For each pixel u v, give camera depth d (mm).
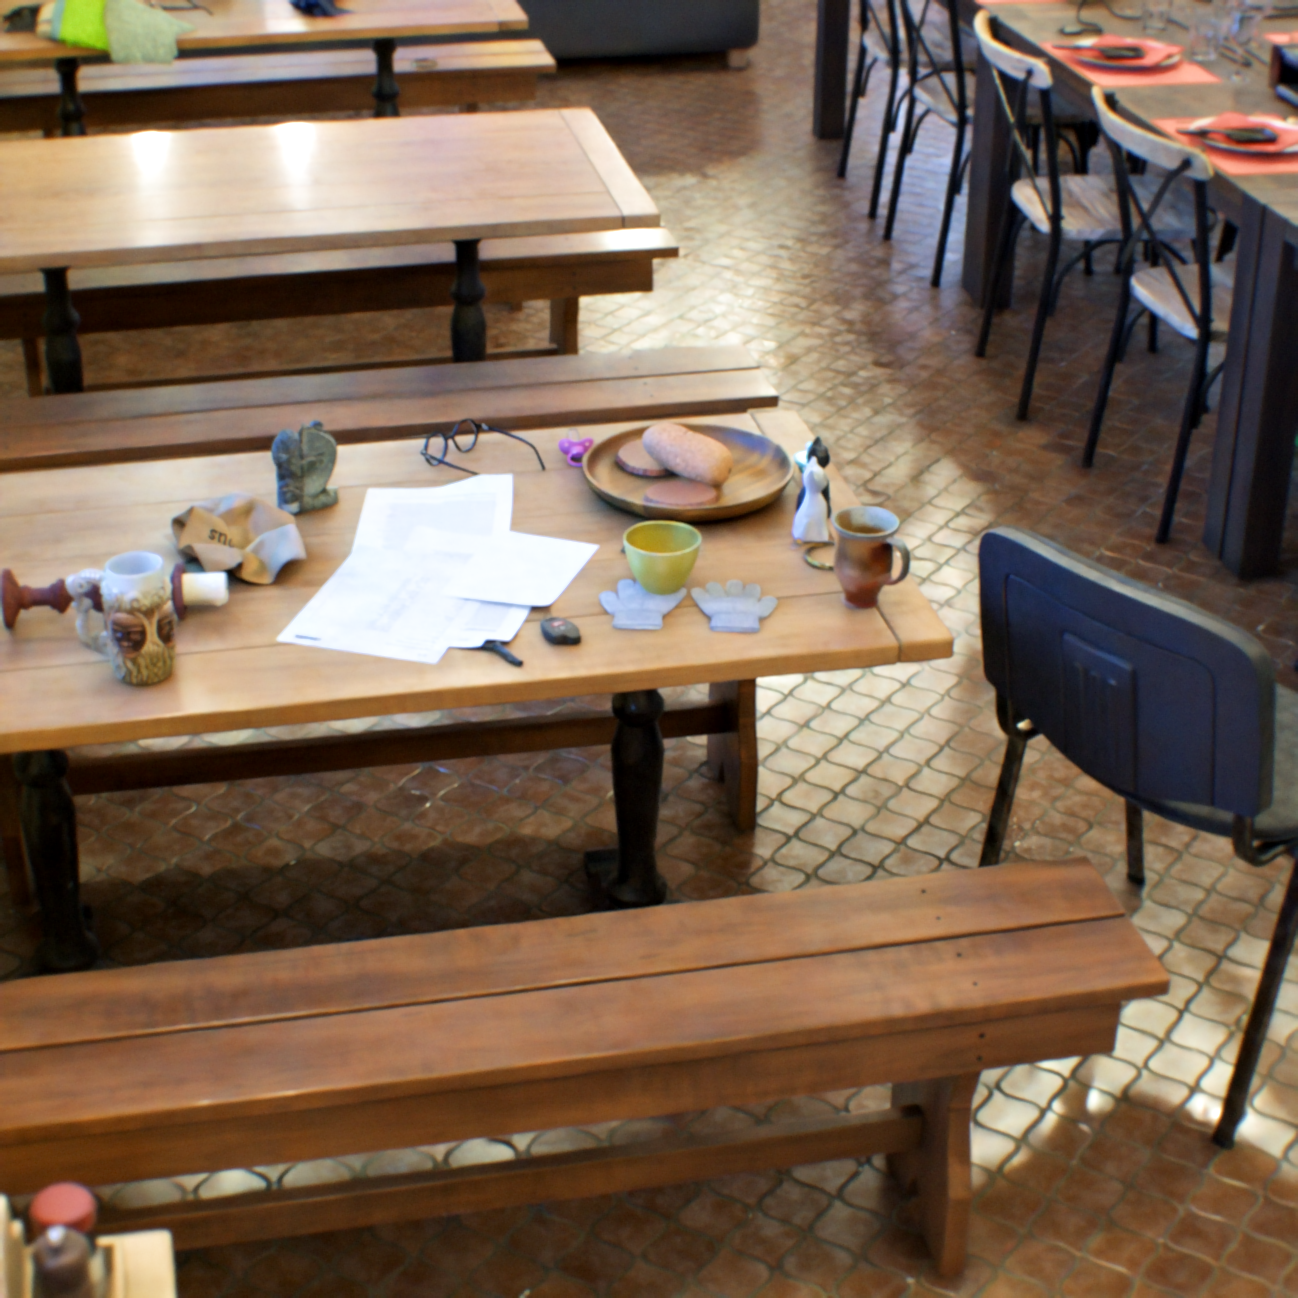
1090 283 6344
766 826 3944
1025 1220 3094
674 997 2783
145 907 3724
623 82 8162
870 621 2994
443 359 5346
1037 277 6387
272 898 3750
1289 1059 3393
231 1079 2642
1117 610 2948
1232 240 5814
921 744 4184
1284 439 4631
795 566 3132
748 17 8250
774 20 8993
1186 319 4786
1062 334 5997
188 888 3773
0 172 4714
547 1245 3050
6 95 6354
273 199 4541
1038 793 4040
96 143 4892
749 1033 2724
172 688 2834
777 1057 2750
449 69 6572
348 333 5981
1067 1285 2985
